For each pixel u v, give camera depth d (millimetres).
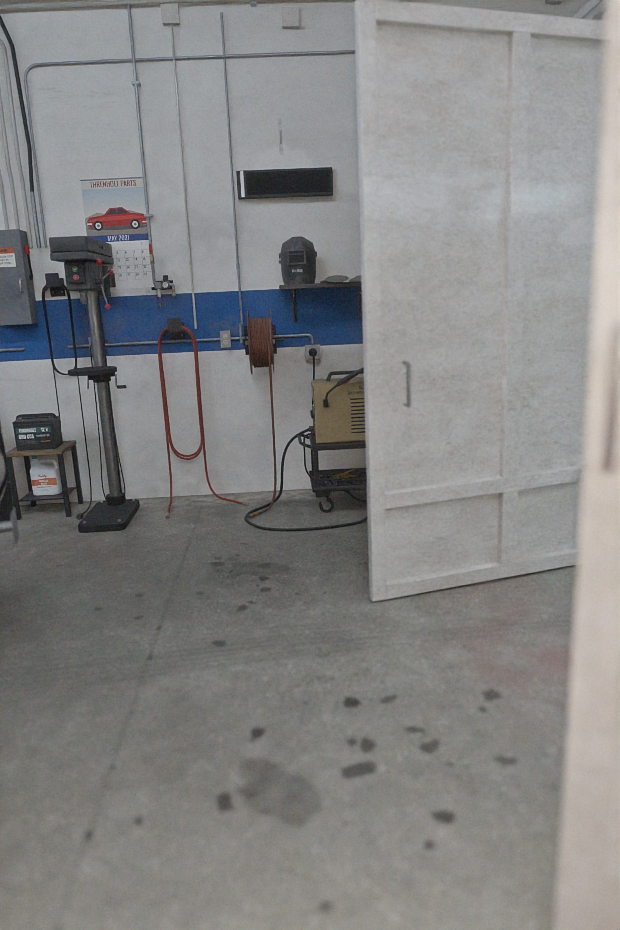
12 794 1958
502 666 2519
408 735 2150
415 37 2600
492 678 2444
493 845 1703
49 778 2021
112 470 4561
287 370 4754
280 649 2716
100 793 1950
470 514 3166
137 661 2671
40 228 4437
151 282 4555
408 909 1535
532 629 2781
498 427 3104
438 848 1703
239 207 4472
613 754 1239
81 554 3856
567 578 3250
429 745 2097
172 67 4244
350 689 2418
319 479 4614
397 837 1744
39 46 4174
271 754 2089
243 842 1751
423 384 2943
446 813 1818
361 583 3303
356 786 1936
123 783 1988
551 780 1920
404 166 2702
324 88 4321
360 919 1516
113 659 2694
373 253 2706
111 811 1878
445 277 2861
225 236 4512
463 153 2762
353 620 2931
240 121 4343
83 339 4627
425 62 2633
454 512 3137
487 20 2628
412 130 2679
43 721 2304
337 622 2920
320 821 1811
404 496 2996
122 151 4349
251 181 4370
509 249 2880
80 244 3852
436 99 2679
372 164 2624
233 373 4739
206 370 4724
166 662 2655
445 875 1622
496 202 2853
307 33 4237
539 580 3243
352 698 2363
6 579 3542
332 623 2913
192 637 2845
